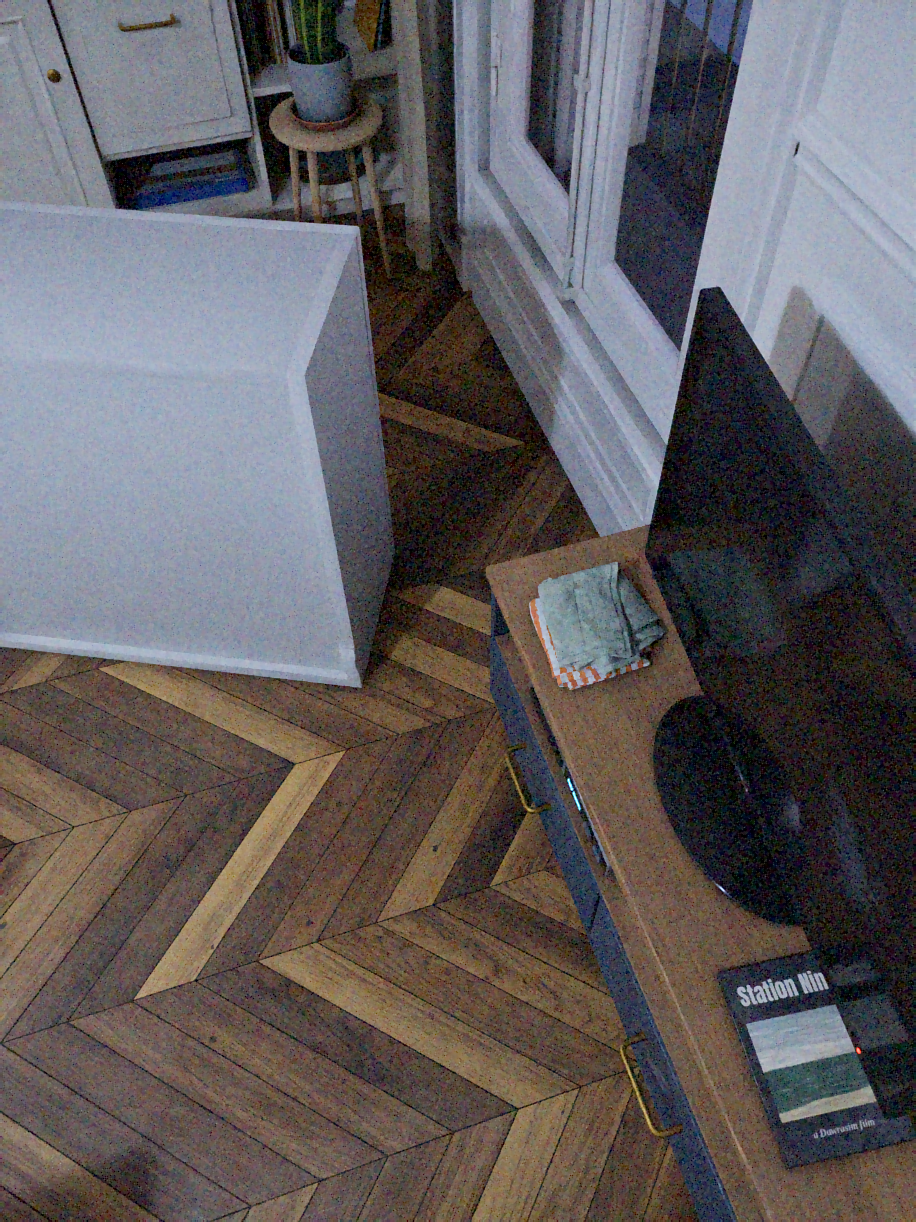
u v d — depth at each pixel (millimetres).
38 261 1431
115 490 1540
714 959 1096
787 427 898
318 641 1802
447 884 1640
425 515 2146
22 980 1561
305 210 2824
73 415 1418
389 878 1649
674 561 1249
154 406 1379
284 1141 1417
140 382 1346
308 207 2819
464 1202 1367
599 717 1287
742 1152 984
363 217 2704
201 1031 1509
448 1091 1451
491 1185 1378
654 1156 1396
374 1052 1485
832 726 899
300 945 1584
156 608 1793
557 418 2173
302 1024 1512
